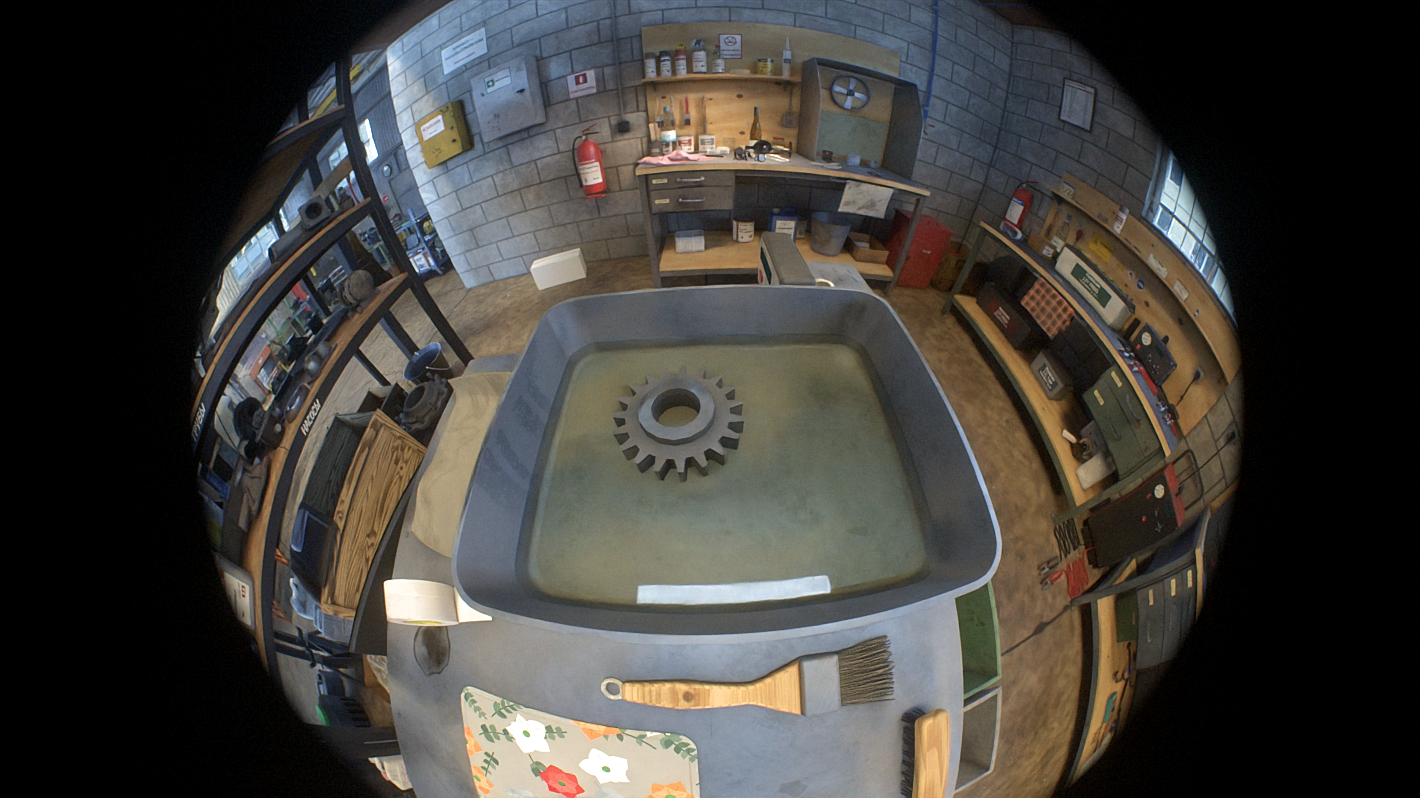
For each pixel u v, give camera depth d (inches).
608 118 52.57
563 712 5.61
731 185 52.25
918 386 9.45
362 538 24.20
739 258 72.04
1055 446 37.62
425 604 5.50
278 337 80.86
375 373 49.69
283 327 82.14
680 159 49.40
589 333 12.95
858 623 4.89
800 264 21.40
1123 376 20.49
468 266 82.25
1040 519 36.69
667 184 51.43
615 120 53.32
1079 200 26.96
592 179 62.04
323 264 124.42
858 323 12.73
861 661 6.39
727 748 5.20
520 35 23.29
